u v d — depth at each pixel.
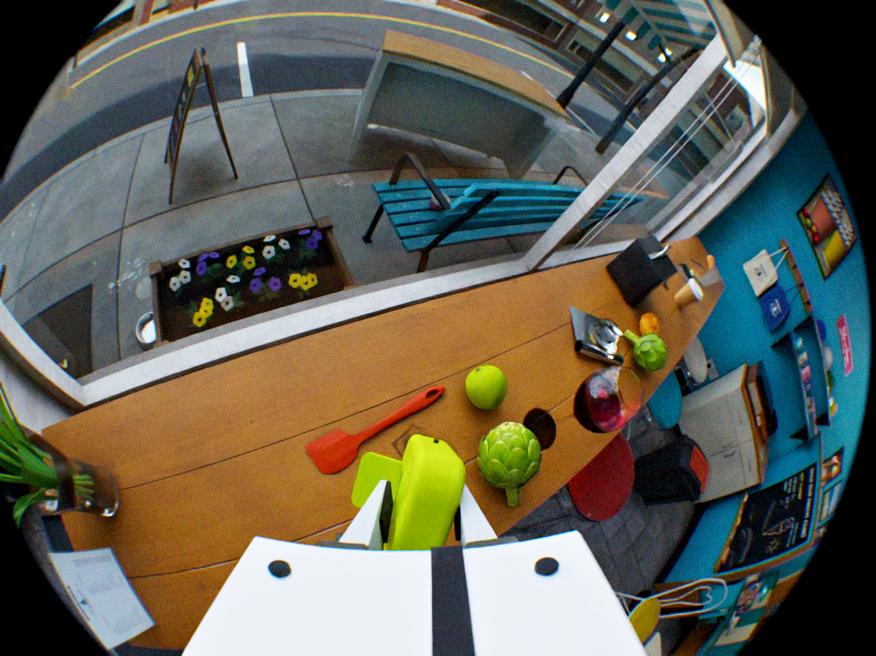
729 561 0.985
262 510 0.391
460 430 0.551
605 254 1.618
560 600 0.050
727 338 1.909
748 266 1.554
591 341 0.747
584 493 0.890
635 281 0.854
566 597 0.051
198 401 0.420
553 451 0.594
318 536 0.403
